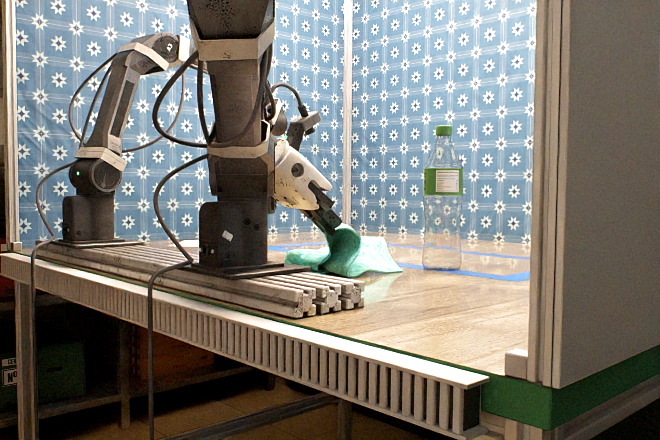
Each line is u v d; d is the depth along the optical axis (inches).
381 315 27.70
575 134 17.60
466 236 67.95
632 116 20.17
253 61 24.53
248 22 23.73
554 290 17.72
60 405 83.36
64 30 56.19
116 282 37.13
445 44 69.07
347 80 79.16
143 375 94.93
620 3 19.20
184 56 49.57
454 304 30.38
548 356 17.88
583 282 18.37
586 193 18.22
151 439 30.65
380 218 76.94
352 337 23.65
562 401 18.35
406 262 46.91
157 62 47.93
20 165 54.24
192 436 65.22
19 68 53.80
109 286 36.16
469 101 67.08
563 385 17.83
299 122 37.95
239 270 31.00
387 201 76.02
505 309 29.22
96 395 87.48
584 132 17.96
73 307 105.98
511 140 63.61
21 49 53.83
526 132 62.37
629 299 20.70
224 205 31.16
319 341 23.49
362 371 21.64
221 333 28.14
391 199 75.55
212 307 29.82
